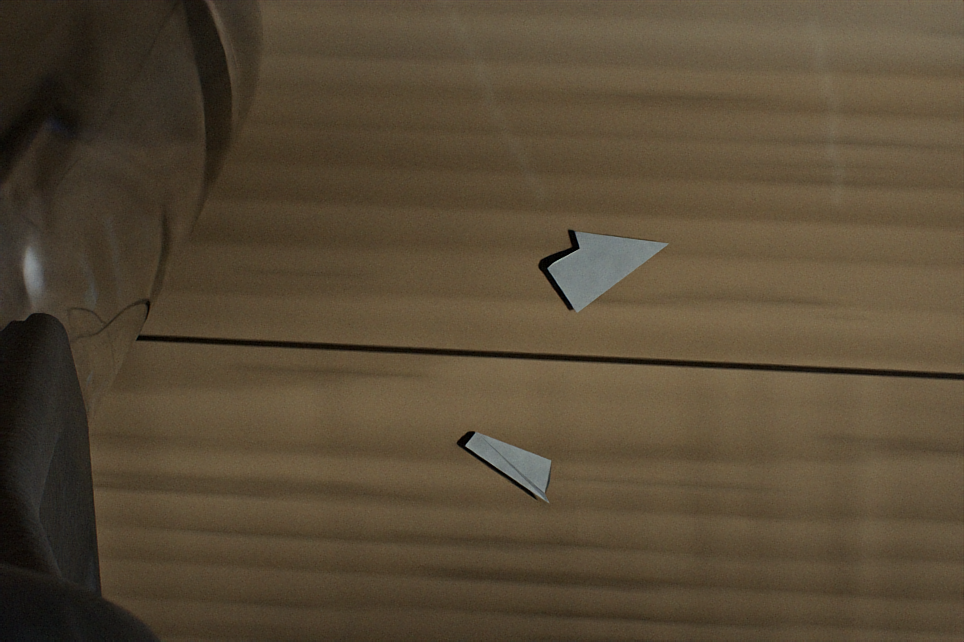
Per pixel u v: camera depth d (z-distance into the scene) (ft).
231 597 0.789
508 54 0.684
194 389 0.752
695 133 0.688
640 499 0.751
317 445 0.756
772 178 0.692
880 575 0.754
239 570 0.784
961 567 0.749
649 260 0.710
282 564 0.780
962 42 0.665
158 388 0.753
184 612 0.795
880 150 0.684
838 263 0.703
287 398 0.749
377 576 0.778
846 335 0.714
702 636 0.774
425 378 0.739
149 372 0.751
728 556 0.757
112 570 0.790
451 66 0.688
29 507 0.340
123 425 0.762
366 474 0.759
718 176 0.694
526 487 0.752
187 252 0.728
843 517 0.745
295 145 0.706
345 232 0.718
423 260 0.719
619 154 0.695
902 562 0.751
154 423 0.760
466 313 0.726
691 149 0.691
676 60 0.678
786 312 0.713
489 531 0.764
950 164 0.683
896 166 0.686
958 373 0.716
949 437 0.727
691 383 0.729
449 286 0.723
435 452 0.752
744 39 0.673
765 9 0.668
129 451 0.766
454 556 0.770
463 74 0.688
